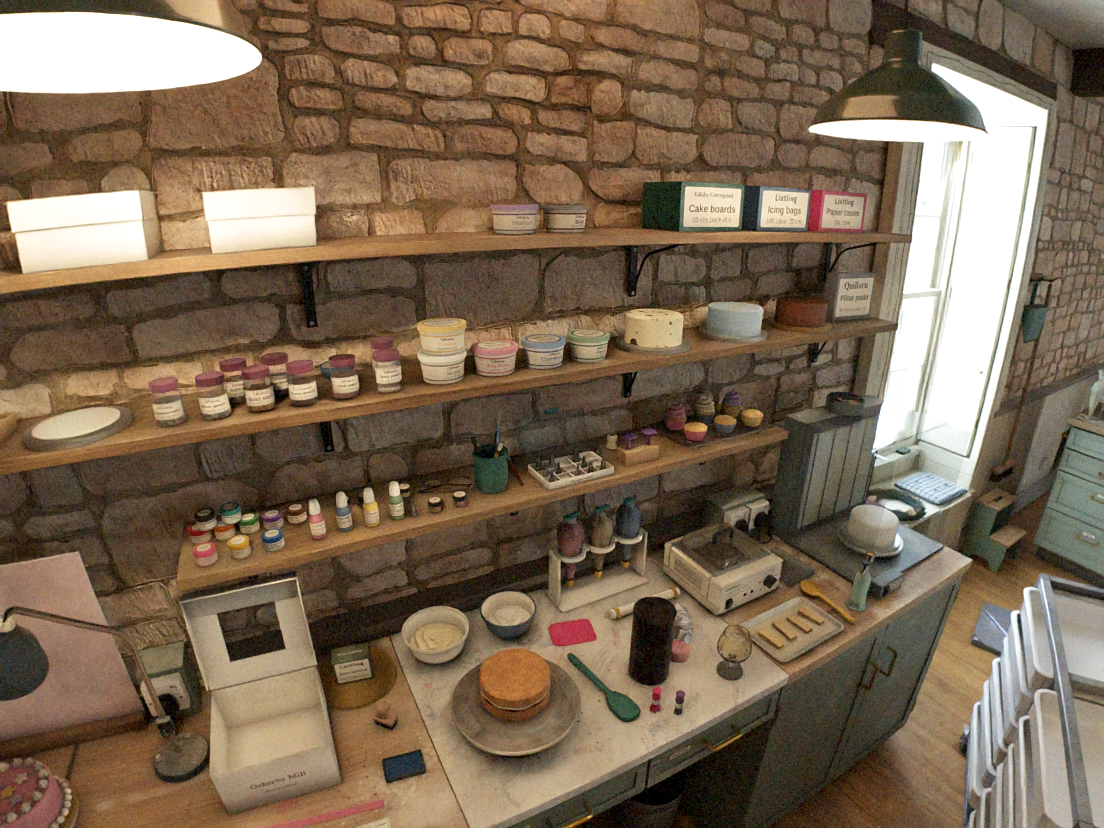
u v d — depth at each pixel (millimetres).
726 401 1800
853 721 1738
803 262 1937
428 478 1459
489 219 1370
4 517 1046
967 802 1663
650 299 1679
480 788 1078
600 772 1117
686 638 1462
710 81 1537
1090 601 1576
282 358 1119
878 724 1902
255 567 1095
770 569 1617
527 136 1351
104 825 907
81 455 884
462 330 1204
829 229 1654
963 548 3272
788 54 1634
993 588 2959
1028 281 2741
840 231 1676
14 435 924
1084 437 2847
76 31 545
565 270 1515
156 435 941
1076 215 3037
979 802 1437
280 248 971
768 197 1498
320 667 1359
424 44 1172
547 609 1611
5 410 993
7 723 1007
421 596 1587
